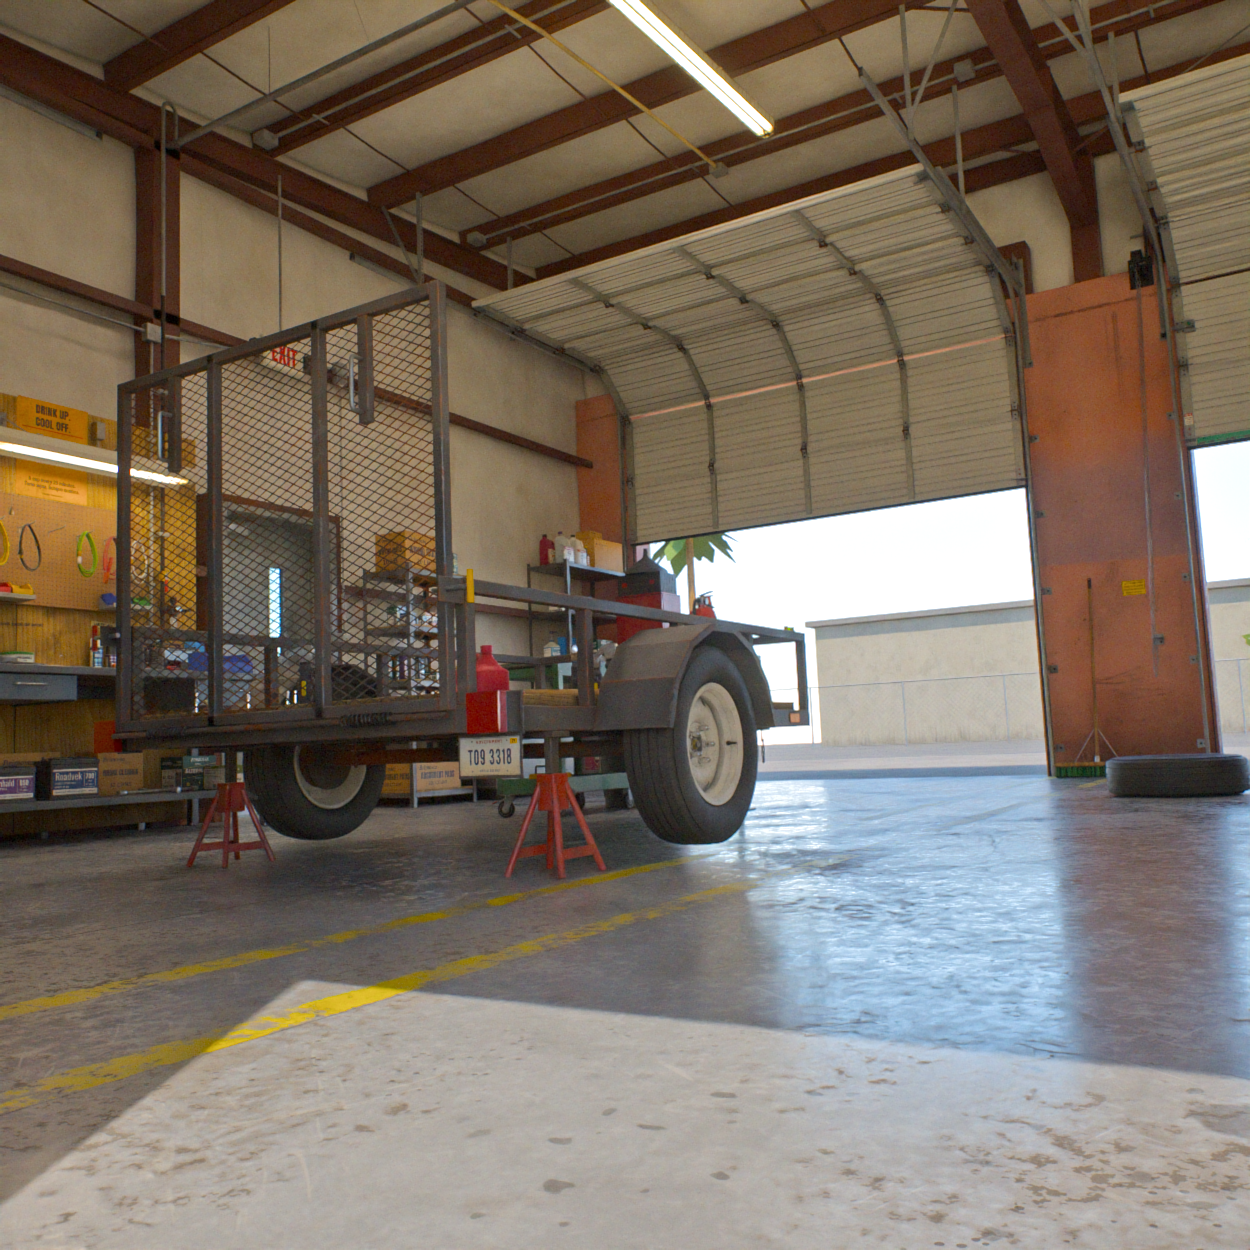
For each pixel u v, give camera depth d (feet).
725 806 12.573
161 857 15.075
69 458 20.046
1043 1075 4.006
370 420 10.822
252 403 25.925
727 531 34.131
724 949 6.695
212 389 12.056
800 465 33.168
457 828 18.426
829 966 6.070
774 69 25.296
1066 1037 4.486
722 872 10.655
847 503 32.317
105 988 6.279
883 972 5.859
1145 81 27.029
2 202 21.251
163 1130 3.802
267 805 14.923
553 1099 3.964
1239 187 25.370
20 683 17.425
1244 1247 2.635
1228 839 11.741
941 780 29.302
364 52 20.867
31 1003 5.957
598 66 24.699
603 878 10.550
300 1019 5.335
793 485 33.237
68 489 21.159
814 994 5.421
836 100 27.098
